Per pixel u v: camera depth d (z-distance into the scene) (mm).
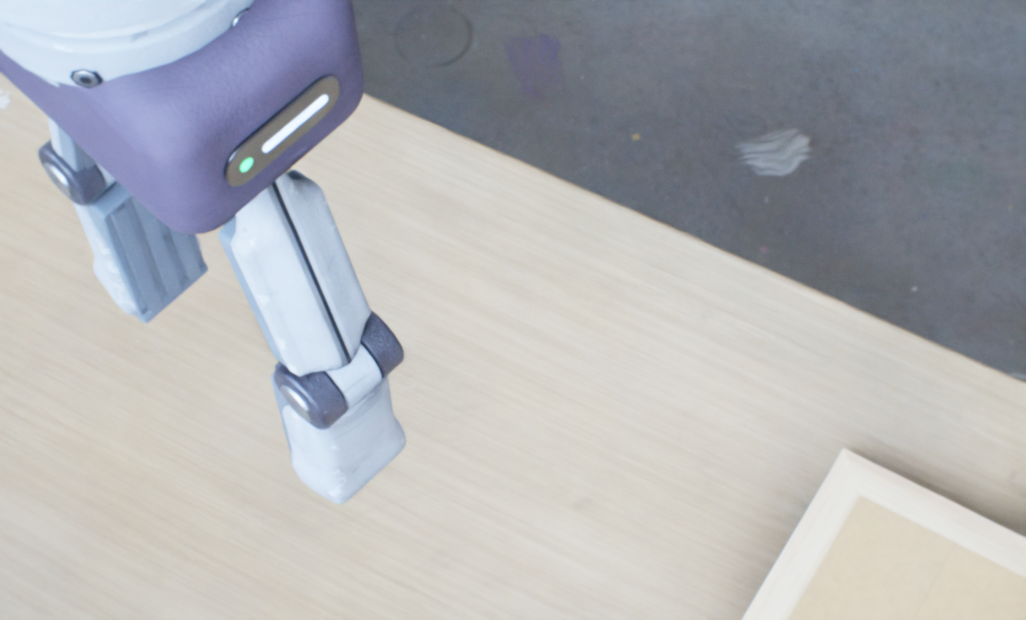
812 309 542
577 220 558
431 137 574
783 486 517
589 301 546
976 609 484
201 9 262
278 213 299
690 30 1728
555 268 551
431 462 524
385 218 561
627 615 502
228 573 511
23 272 557
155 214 280
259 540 515
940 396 528
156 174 269
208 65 265
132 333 546
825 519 498
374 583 508
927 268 1605
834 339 537
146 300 376
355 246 557
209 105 264
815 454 521
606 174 1659
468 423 529
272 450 527
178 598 508
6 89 588
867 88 1692
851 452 507
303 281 310
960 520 496
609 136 1678
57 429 533
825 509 499
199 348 543
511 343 540
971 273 1602
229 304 549
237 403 535
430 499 519
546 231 557
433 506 518
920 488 501
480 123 1689
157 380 539
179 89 263
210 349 543
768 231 1627
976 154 1656
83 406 536
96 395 537
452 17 1744
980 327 1578
